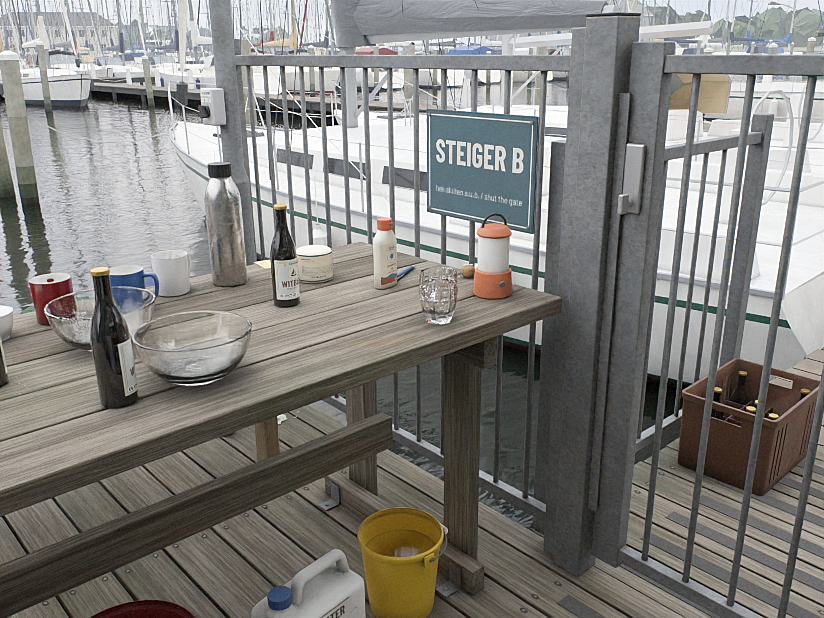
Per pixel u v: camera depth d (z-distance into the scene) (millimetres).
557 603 1870
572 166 1708
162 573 1994
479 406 1838
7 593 1402
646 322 1705
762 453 2259
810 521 2180
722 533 2134
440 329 1555
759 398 1527
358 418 2186
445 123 1990
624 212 1602
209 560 2044
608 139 1596
